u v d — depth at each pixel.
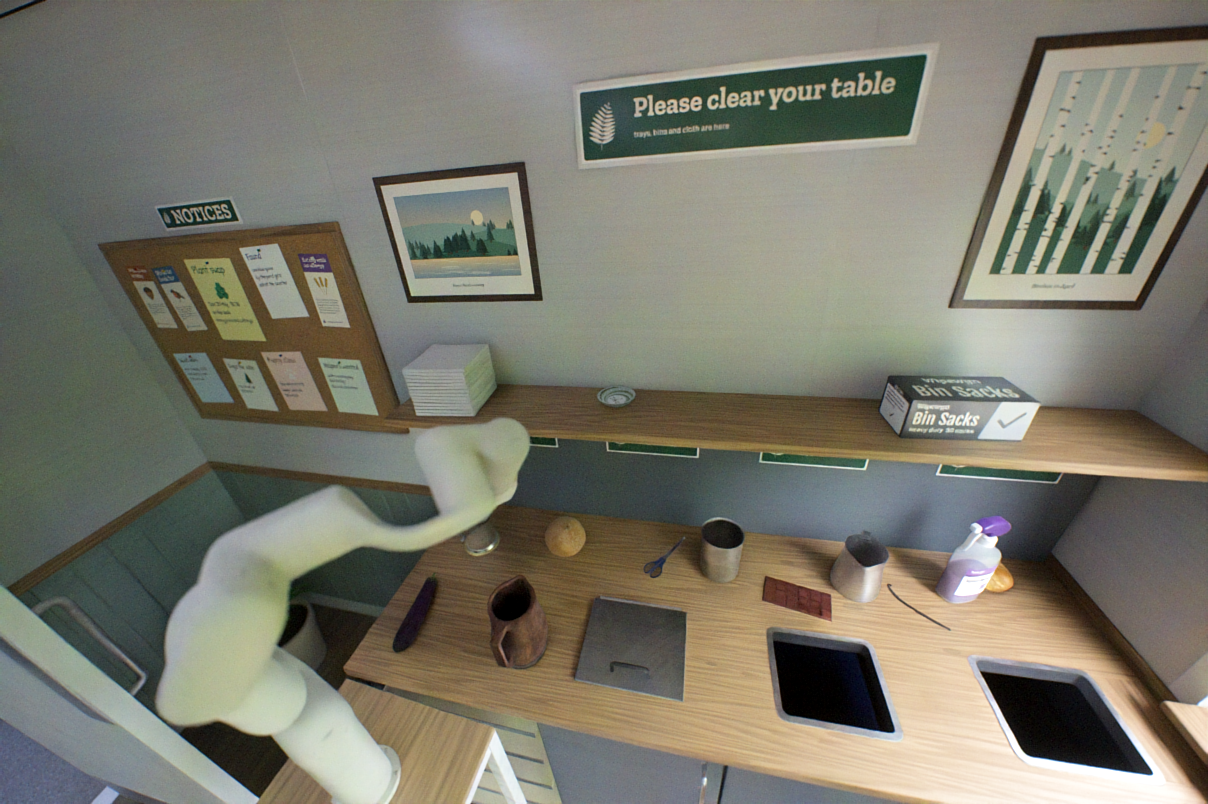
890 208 0.789
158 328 1.387
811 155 0.776
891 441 0.819
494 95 0.840
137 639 1.515
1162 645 0.787
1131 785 0.673
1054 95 0.655
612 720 0.831
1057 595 0.983
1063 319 0.813
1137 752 0.713
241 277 1.199
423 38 0.816
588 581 1.124
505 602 0.952
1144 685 0.800
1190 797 0.651
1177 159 0.657
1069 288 0.781
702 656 0.929
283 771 0.828
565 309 1.041
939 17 0.646
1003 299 0.816
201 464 1.718
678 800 0.959
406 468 1.474
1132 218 0.708
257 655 0.437
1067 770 0.699
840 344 0.936
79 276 1.325
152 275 1.273
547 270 1.001
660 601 1.056
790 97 0.736
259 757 1.569
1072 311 0.803
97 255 1.300
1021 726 1.030
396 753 0.847
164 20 0.899
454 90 0.851
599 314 1.028
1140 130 0.651
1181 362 0.782
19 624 0.694
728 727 0.805
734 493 1.173
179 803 1.235
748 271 0.903
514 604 0.975
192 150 1.044
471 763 0.825
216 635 0.402
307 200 1.045
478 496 0.524
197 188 1.097
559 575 1.147
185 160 1.063
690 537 1.232
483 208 0.955
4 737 1.657
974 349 0.879
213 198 1.098
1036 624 0.927
